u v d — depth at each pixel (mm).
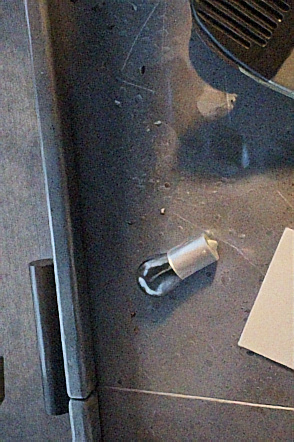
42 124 227
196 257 213
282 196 212
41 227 1311
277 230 216
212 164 220
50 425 1426
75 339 244
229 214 222
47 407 308
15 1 1214
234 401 239
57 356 301
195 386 244
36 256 1334
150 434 259
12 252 1360
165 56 219
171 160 227
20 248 1348
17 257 1357
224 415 242
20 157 1293
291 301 217
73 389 249
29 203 1310
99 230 247
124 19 222
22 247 1345
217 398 242
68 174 234
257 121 210
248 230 220
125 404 261
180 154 225
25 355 1411
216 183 221
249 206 218
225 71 211
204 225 227
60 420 1410
